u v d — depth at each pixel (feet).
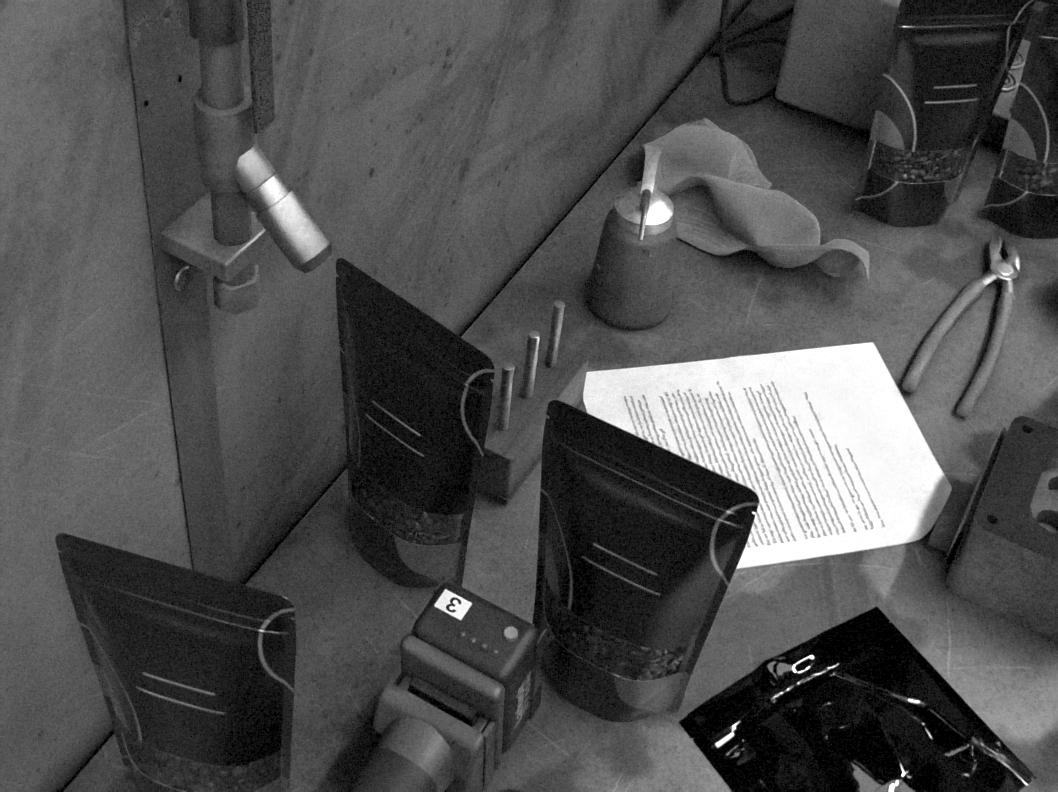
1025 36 5.816
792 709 3.199
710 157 4.602
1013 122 4.411
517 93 3.858
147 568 2.496
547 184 4.347
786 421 3.926
